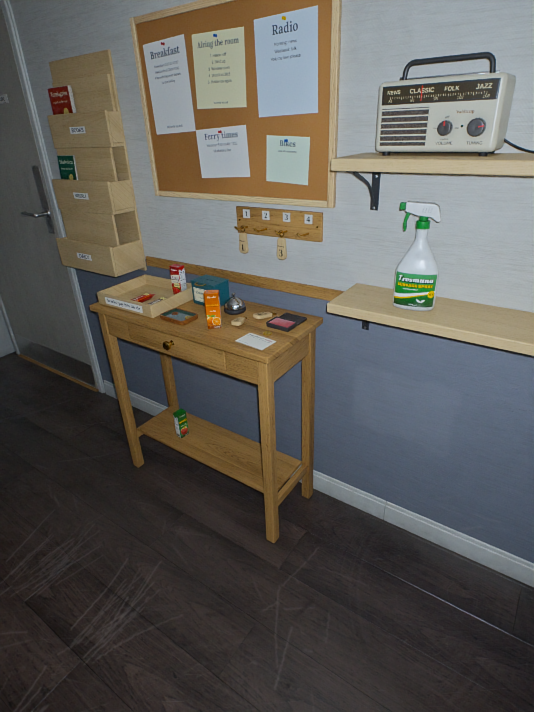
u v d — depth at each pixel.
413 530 1.623
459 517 1.494
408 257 1.096
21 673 1.258
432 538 1.586
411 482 1.553
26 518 1.772
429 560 1.529
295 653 1.279
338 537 1.631
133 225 1.833
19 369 2.900
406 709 1.143
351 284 1.372
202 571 1.529
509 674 1.203
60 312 2.502
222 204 1.536
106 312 1.598
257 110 1.303
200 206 1.597
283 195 1.369
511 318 1.076
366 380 1.487
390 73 1.073
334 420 1.644
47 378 2.778
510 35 0.915
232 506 1.785
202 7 1.262
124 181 1.716
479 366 1.243
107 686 1.220
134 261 1.849
